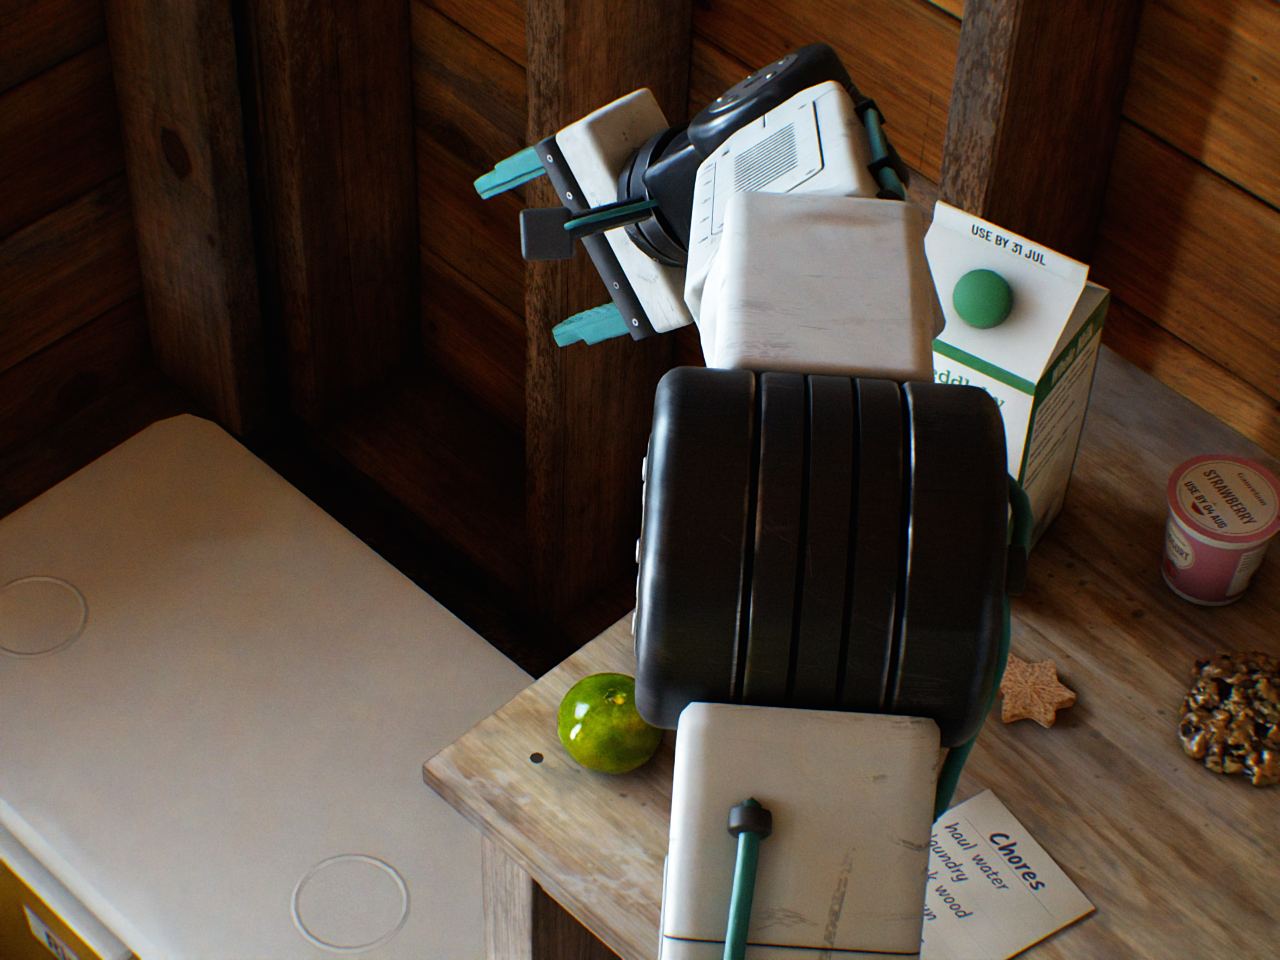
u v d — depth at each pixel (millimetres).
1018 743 1474
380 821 1923
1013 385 1415
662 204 1211
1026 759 1466
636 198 1219
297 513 2132
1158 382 1680
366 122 2448
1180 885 1410
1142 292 1882
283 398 2685
